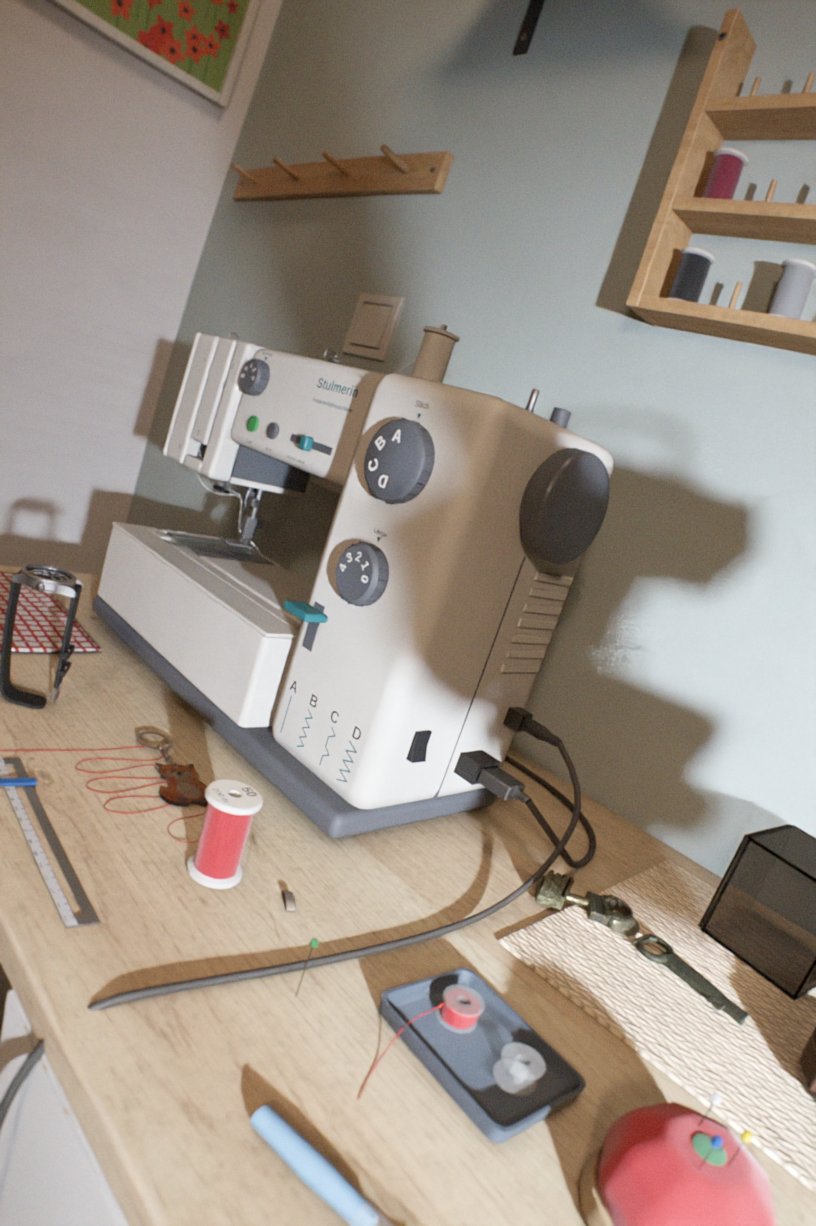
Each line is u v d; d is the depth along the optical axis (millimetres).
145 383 1235
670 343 641
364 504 466
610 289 684
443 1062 303
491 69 797
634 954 429
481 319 788
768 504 579
